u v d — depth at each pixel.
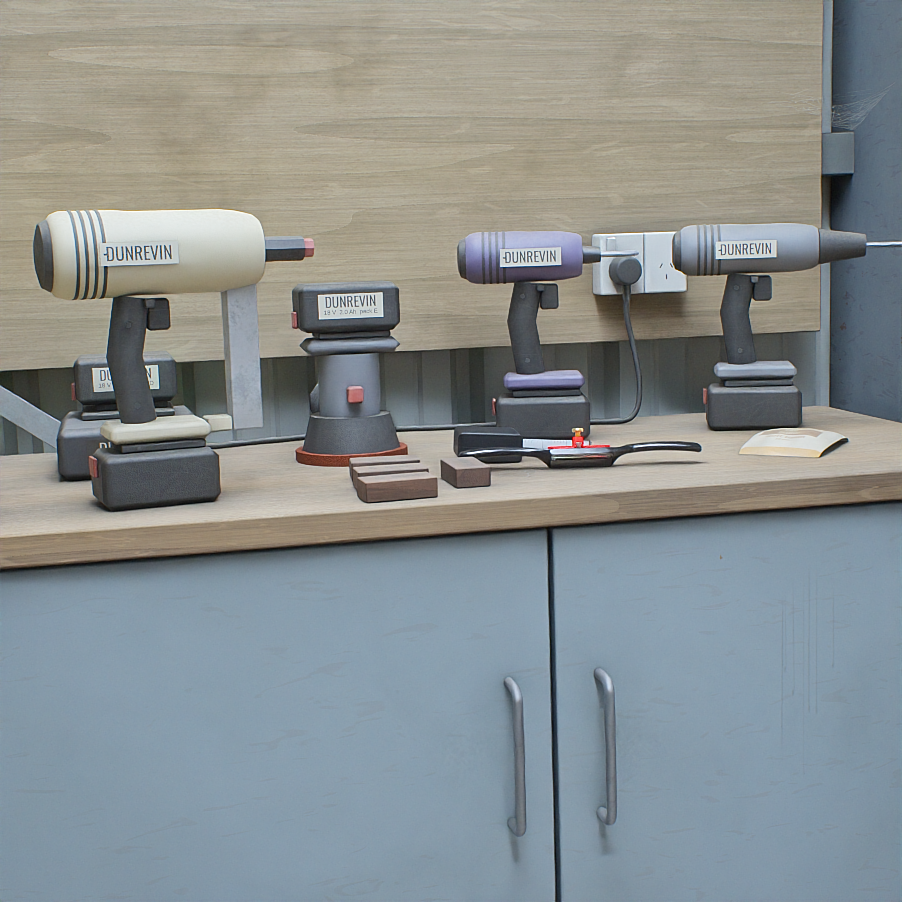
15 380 1.852
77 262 1.312
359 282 1.607
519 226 1.859
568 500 1.378
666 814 1.460
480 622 1.390
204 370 1.877
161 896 1.355
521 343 1.726
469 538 1.377
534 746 1.419
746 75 1.900
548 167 1.857
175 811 1.348
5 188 1.716
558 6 1.833
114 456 1.356
